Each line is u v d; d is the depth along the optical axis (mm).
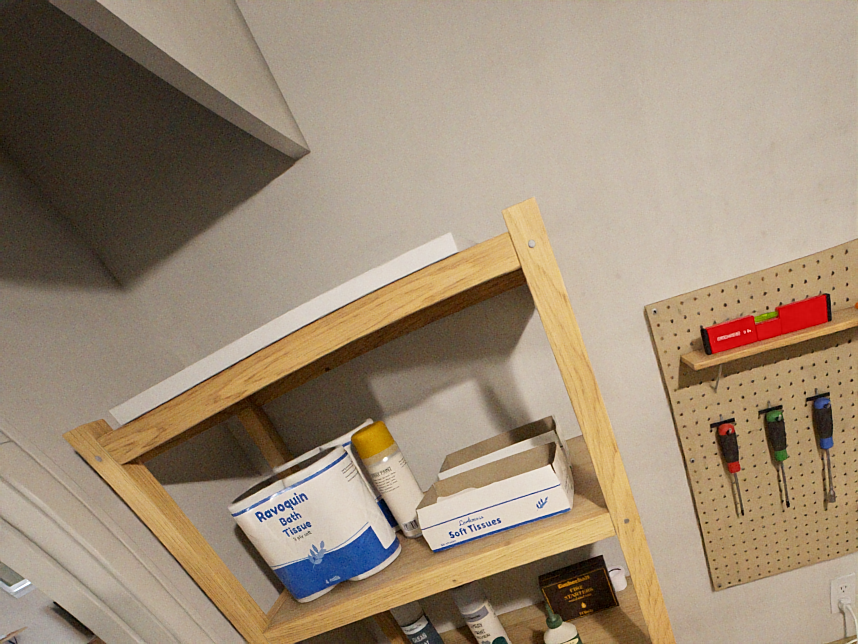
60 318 676
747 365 888
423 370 906
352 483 738
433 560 766
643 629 1049
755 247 778
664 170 710
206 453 877
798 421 957
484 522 746
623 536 711
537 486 708
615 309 847
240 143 681
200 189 711
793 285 796
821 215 748
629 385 938
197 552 703
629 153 697
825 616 1312
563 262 795
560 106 663
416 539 860
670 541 1163
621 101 661
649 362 910
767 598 1271
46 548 616
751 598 1270
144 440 587
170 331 829
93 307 726
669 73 646
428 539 769
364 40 625
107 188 712
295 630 798
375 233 753
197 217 731
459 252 480
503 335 872
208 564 719
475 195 726
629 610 1112
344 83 646
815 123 680
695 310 827
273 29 622
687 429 971
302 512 725
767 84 655
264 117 584
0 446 558
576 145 690
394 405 946
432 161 697
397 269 484
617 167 707
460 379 921
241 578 903
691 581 1234
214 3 561
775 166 708
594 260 793
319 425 961
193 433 740
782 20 625
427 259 480
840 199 735
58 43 639
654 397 954
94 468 607
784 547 1147
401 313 516
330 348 535
